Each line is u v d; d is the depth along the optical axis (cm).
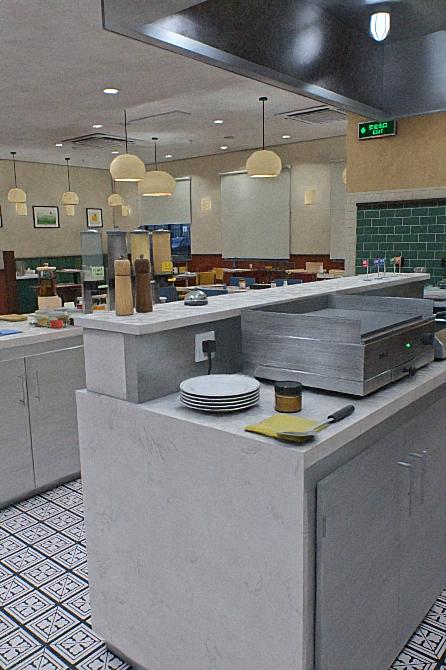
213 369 177.9
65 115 515.0
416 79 286.1
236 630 139.1
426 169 478.8
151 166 1185.2
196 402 145.5
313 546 125.2
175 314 166.1
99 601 178.7
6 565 234.4
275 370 168.4
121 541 165.9
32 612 204.3
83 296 333.7
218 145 968.8
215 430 133.6
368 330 163.2
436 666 174.8
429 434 172.3
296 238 978.0
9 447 276.8
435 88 280.8
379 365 156.7
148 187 870.0
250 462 127.8
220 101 655.5
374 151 506.4
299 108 700.3
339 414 136.6
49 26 300.6
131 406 153.3
